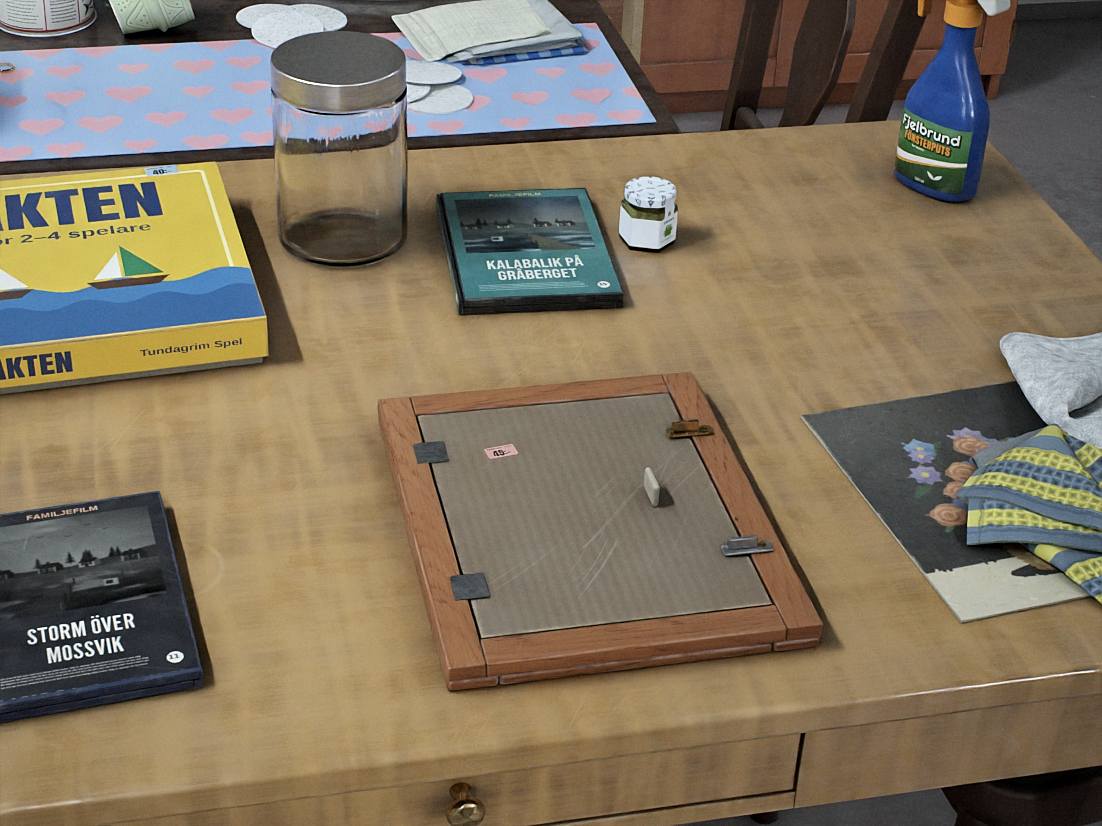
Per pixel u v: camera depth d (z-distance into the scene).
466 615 1.174
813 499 1.325
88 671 1.125
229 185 1.689
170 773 1.077
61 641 1.147
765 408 1.420
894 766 1.281
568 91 1.910
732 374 1.458
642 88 1.927
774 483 1.340
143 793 1.067
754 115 2.403
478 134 1.821
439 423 1.352
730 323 1.523
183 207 1.558
